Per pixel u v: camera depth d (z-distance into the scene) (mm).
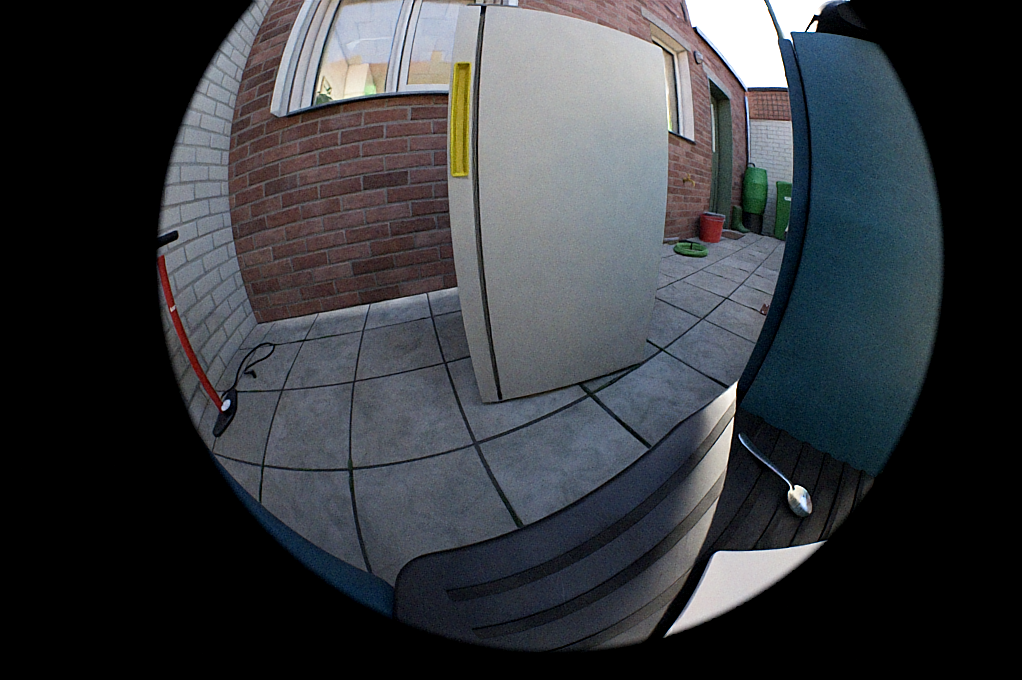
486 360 472
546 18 304
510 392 520
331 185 736
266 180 516
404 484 270
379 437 360
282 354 483
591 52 352
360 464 274
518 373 509
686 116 2010
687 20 1574
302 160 616
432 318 894
